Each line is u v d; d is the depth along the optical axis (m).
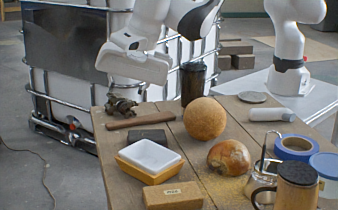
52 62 2.376
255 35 5.781
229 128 1.081
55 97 2.529
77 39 2.192
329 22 6.197
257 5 7.063
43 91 2.580
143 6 0.954
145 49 1.008
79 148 2.547
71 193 2.121
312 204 0.601
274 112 1.113
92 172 2.324
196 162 0.914
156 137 0.948
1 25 6.199
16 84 3.655
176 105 1.217
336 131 1.632
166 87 2.452
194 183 0.789
